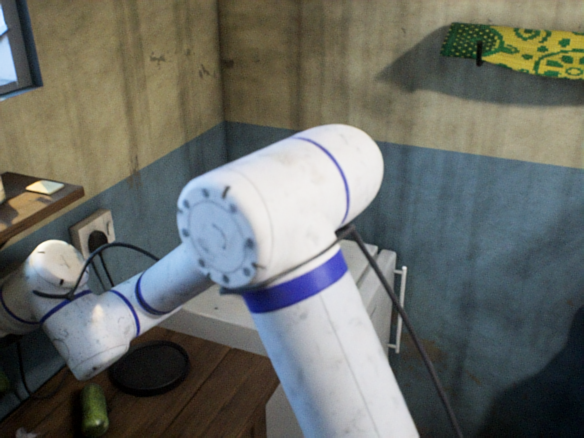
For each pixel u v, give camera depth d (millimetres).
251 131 2025
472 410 2154
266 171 595
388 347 2131
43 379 1458
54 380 1441
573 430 2025
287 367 625
